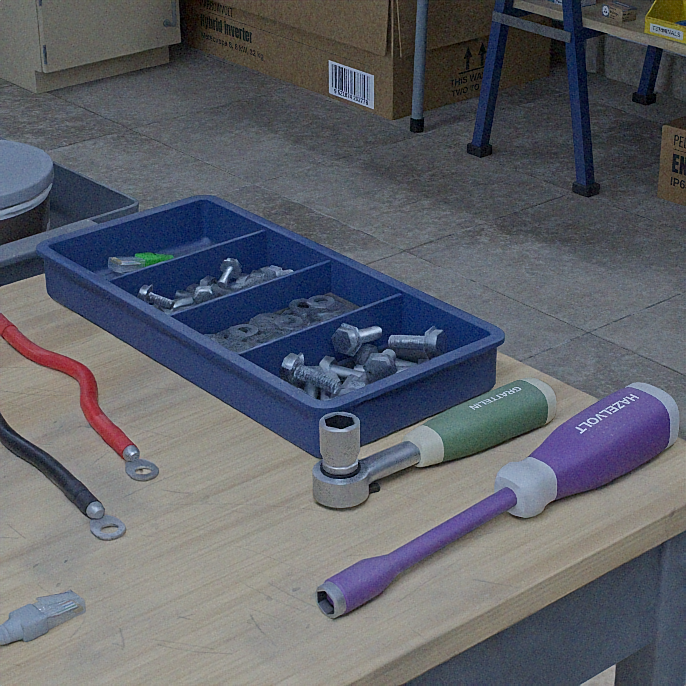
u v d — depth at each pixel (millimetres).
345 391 874
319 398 893
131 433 871
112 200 1229
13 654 703
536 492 780
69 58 3870
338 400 830
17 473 836
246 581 750
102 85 3965
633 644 843
